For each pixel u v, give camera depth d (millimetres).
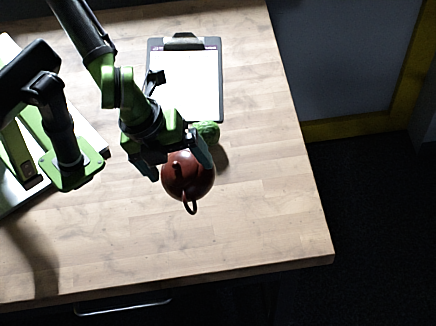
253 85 1487
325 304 2054
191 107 1451
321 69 2095
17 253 1274
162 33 1574
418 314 2033
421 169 2311
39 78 705
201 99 1462
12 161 1193
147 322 2030
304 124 2296
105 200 1334
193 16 1603
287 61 2040
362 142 2375
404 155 2343
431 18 1947
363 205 2238
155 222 1306
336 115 2306
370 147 2363
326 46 2011
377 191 2266
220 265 1256
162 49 1542
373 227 2194
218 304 2058
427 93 2175
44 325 2029
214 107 1450
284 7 1855
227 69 1513
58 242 1285
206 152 1114
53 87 692
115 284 1238
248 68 1514
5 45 1540
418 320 2023
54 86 692
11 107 699
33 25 1593
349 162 2330
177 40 1544
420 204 2237
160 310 2050
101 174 1367
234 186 1348
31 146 1388
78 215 1316
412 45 2034
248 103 1460
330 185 2281
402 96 2236
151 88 1070
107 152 1396
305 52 2019
